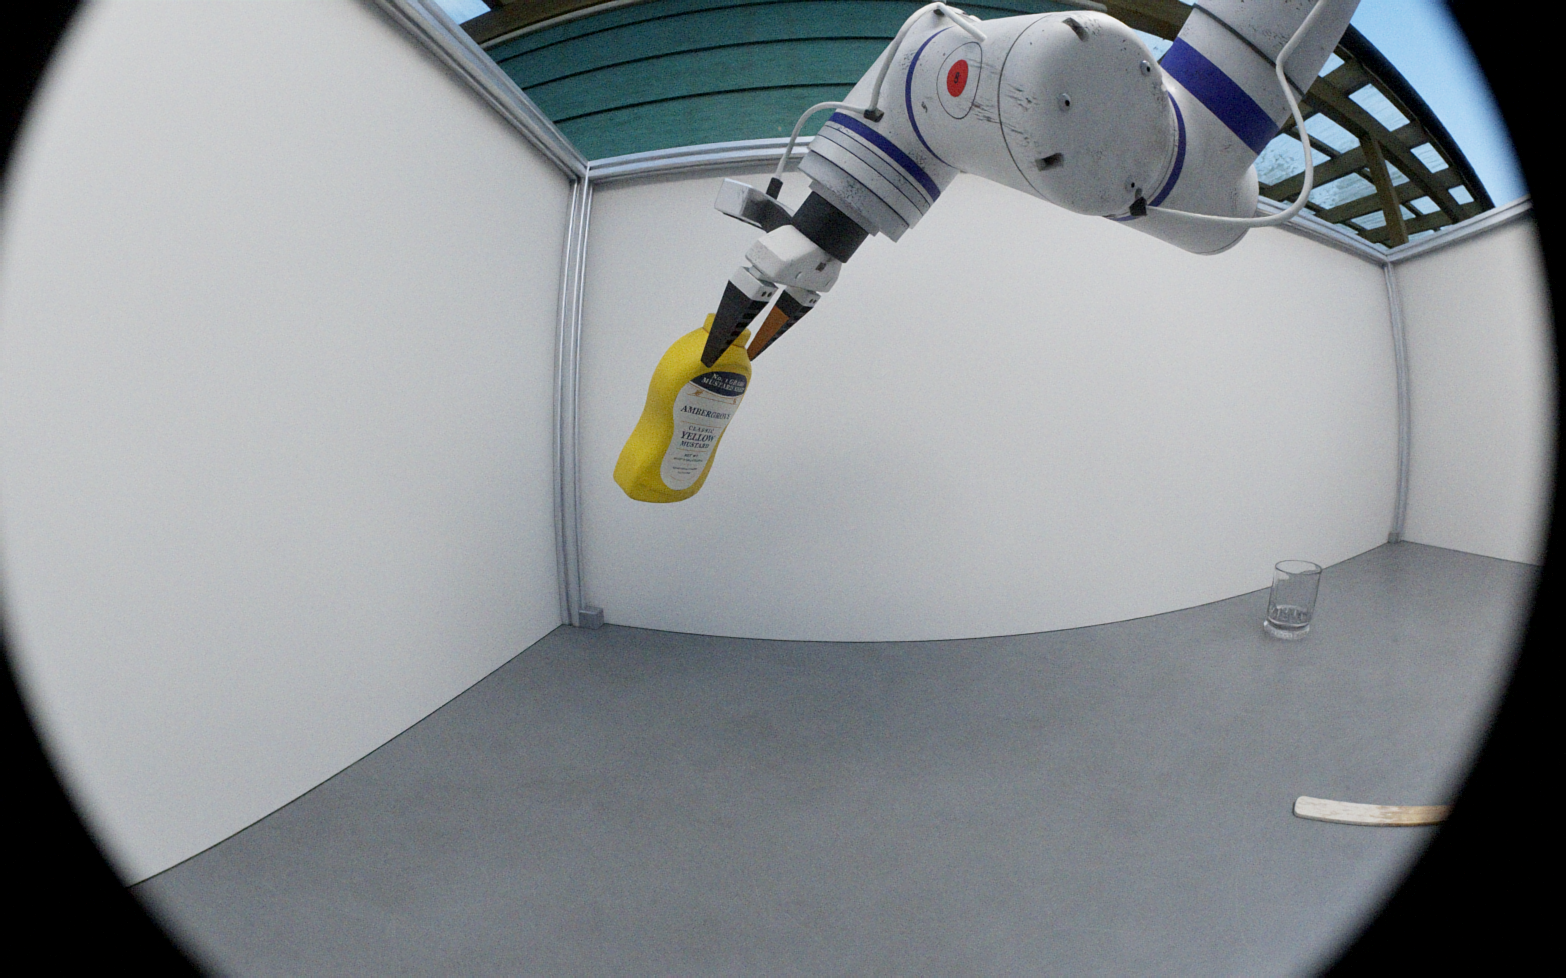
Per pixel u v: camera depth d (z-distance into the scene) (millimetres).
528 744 355
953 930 160
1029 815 251
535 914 165
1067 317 601
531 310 604
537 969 122
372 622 318
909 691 480
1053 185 172
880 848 248
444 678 397
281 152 209
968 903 180
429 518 413
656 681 511
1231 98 143
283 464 246
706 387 391
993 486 610
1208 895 98
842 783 330
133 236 98
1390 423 455
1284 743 189
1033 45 140
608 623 677
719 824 280
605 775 329
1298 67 98
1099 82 141
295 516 254
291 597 237
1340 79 478
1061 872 183
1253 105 135
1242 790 172
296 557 249
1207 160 177
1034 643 559
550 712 417
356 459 324
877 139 279
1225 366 556
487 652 477
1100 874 167
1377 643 210
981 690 461
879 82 251
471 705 399
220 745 126
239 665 171
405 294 378
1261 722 236
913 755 360
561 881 200
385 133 315
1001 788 292
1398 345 439
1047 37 135
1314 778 125
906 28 224
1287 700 241
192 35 82
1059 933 131
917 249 633
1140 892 135
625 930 168
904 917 179
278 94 187
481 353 503
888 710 444
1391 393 455
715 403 406
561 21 795
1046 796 267
